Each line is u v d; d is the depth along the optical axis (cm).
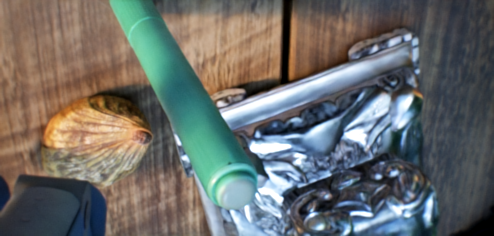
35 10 30.2
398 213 31.7
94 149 32.4
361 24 36.0
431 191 32.3
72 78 32.4
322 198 32.6
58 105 32.8
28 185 23.1
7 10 29.8
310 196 32.9
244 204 21.6
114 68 32.8
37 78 31.8
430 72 39.0
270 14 34.1
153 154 35.8
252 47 34.6
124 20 29.0
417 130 36.1
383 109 34.5
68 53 31.7
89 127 31.7
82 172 33.0
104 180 33.8
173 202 37.7
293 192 33.5
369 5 35.6
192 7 32.6
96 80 32.8
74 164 32.6
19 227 19.7
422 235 32.9
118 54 32.5
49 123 32.1
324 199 32.6
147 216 37.7
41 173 34.3
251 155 33.2
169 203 37.7
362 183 32.7
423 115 40.4
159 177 36.7
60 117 31.6
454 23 37.9
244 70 35.1
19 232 19.4
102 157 32.7
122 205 36.8
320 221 31.4
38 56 31.3
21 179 23.3
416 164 36.8
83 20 31.2
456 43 38.6
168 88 24.8
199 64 34.2
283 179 33.7
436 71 39.1
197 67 34.2
